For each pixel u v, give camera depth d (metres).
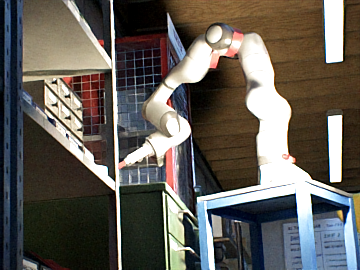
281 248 9.884
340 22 5.226
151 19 5.317
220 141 8.000
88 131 4.214
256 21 5.632
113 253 2.688
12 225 1.797
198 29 5.687
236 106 7.210
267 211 3.311
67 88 3.474
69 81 3.885
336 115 7.004
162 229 2.788
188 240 3.196
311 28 5.554
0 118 1.819
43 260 2.200
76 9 2.512
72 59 2.727
